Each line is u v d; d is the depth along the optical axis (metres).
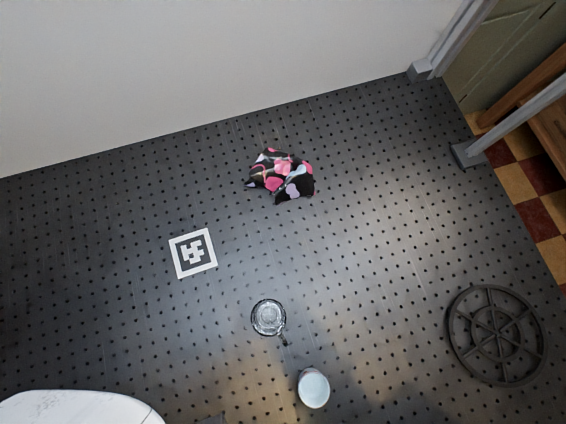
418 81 0.727
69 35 0.418
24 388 0.548
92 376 0.553
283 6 0.473
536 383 0.543
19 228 0.634
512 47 1.106
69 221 0.637
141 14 0.420
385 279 0.597
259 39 0.519
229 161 0.674
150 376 0.552
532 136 1.522
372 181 0.657
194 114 0.656
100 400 0.115
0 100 0.483
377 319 0.576
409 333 0.569
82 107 0.546
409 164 0.668
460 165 0.660
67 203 0.649
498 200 0.642
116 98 0.549
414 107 0.709
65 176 0.670
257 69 0.585
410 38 0.630
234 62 0.551
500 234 0.621
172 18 0.439
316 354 0.560
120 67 0.490
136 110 0.593
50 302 0.591
